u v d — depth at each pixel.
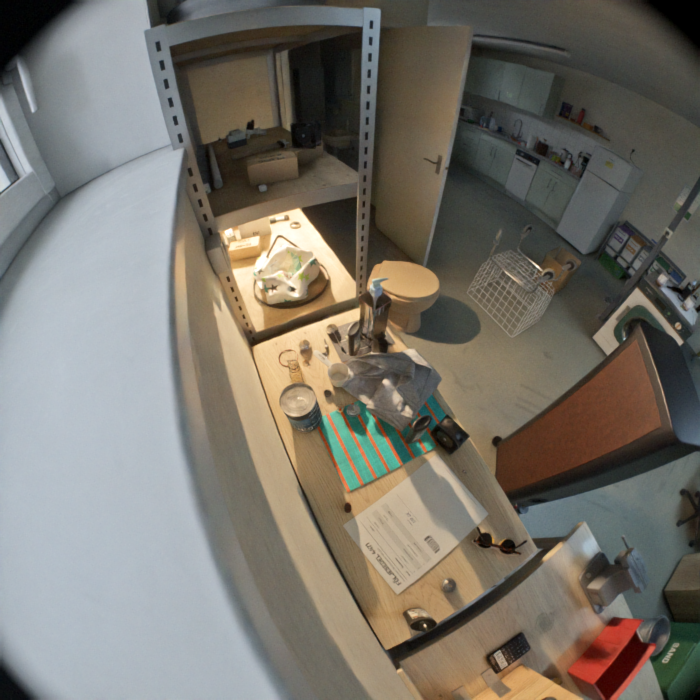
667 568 1.053
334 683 0.137
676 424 0.447
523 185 3.367
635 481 1.473
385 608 0.495
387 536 0.585
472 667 0.433
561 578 0.542
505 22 1.135
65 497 0.082
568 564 0.562
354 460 0.681
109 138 0.320
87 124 0.266
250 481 0.258
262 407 0.614
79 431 0.100
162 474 0.095
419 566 0.547
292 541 0.300
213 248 0.526
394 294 1.738
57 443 0.095
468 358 2.019
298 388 0.660
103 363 0.122
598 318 2.350
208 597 0.072
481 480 0.657
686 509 1.271
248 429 0.362
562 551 0.585
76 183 0.341
